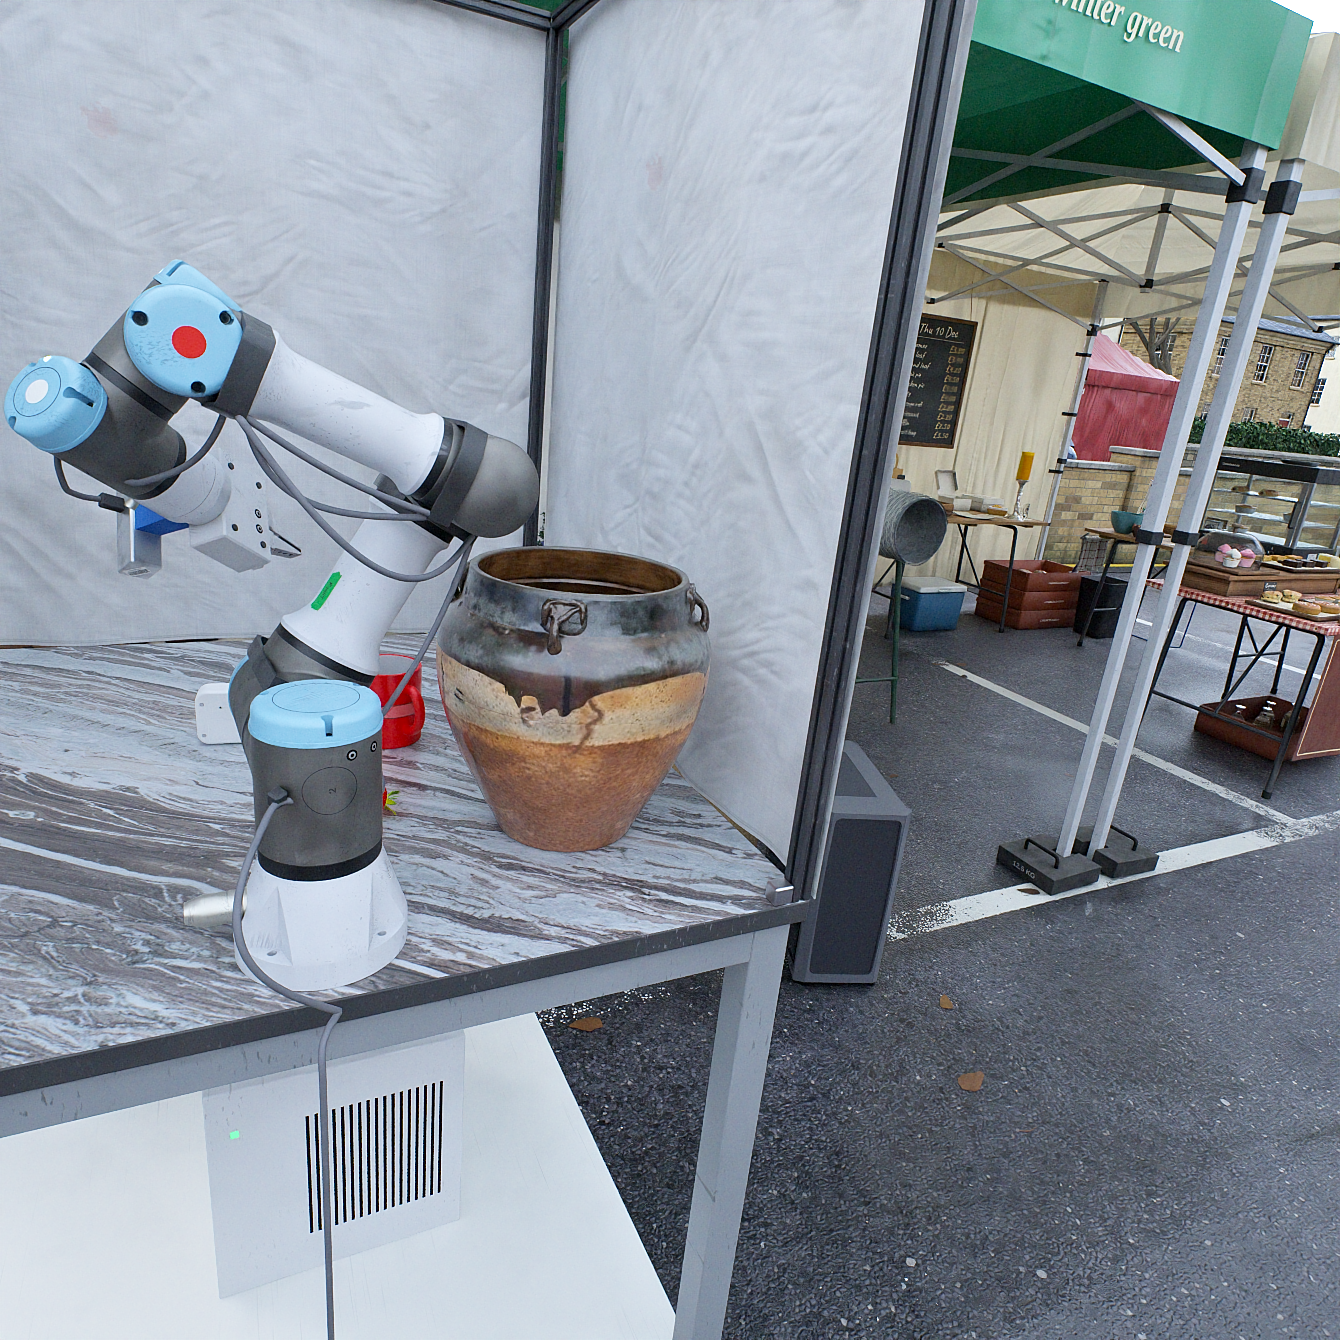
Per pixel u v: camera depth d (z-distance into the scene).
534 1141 1.353
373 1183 1.131
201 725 0.992
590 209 1.229
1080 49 1.813
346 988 0.648
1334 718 3.430
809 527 0.813
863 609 0.741
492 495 0.643
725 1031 0.878
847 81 0.725
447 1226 1.207
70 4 1.047
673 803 0.981
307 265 1.238
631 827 0.920
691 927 0.767
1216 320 2.278
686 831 0.923
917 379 5.497
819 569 0.803
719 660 0.956
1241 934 2.548
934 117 0.620
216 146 1.154
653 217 1.073
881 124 0.698
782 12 0.796
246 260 1.208
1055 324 5.914
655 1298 1.141
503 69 1.272
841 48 0.728
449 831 0.875
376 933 0.676
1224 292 2.257
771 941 0.832
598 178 1.200
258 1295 1.095
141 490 0.651
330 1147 1.084
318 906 0.635
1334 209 4.301
